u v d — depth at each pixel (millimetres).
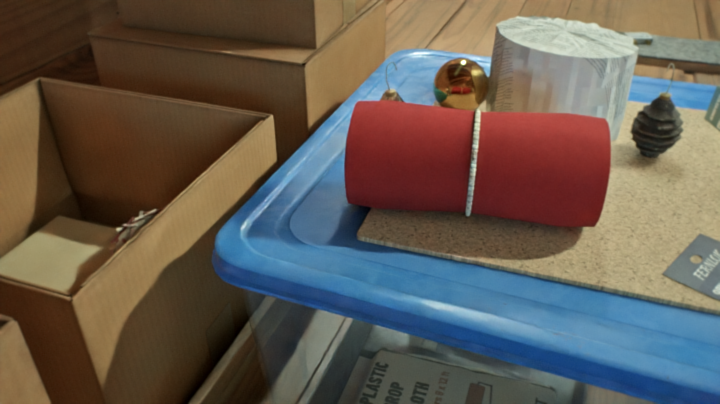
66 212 889
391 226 516
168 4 829
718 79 1292
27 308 483
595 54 581
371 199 502
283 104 803
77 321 469
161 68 845
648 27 1869
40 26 929
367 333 812
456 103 658
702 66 1314
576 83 591
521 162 467
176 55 824
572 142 464
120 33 849
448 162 477
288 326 856
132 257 515
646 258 480
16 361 345
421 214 530
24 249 793
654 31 1839
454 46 1747
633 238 500
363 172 488
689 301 440
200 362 656
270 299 745
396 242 498
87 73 1033
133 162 811
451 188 483
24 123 785
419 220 523
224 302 681
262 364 800
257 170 697
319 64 801
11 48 890
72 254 784
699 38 1789
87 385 514
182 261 588
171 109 748
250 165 679
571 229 511
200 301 632
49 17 941
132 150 801
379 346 802
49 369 521
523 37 617
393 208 513
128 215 883
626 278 461
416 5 2066
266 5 784
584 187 461
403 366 731
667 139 584
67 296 464
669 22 1906
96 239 809
